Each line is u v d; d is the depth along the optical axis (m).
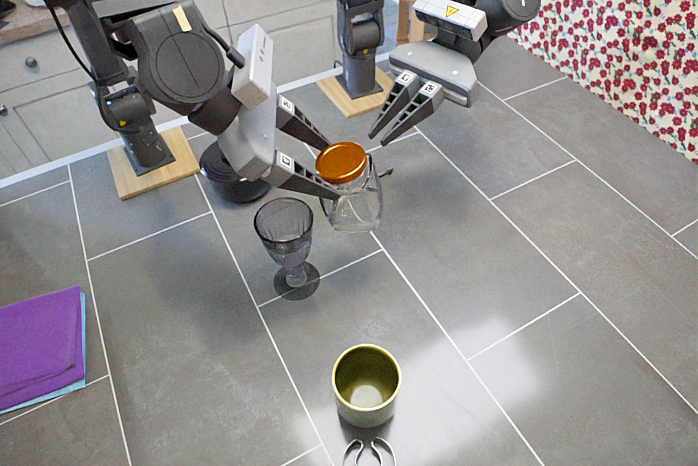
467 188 0.823
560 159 0.869
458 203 0.800
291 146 0.904
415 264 0.719
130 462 0.540
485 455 0.540
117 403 0.586
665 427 0.553
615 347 0.623
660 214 0.777
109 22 0.354
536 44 1.096
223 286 0.699
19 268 0.727
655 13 0.811
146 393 0.594
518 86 1.025
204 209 0.802
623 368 0.604
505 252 0.731
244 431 0.563
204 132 0.938
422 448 0.547
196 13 0.331
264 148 0.429
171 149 0.891
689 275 0.696
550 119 0.948
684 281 0.689
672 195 0.805
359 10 0.848
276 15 1.634
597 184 0.825
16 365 0.606
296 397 0.590
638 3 0.832
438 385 0.596
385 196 0.813
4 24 1.248
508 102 0.987
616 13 0.880
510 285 0.692
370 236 0.757
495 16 0.517
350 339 0.640
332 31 1.800
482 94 1.007
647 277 0.695
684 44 0.787
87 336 0.648
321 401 0.586
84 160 0.892
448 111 0.968
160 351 0.632
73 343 0.619
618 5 0.869
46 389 0.589
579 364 0.609
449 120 0.949
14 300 0.688
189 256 0.737
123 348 0.636
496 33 0.545
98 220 0.790
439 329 0.648
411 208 0.794
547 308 0.665
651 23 0.825
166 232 0.770
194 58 0.339
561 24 1.007
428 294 0.684
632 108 0.934
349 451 0.546
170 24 0.323
